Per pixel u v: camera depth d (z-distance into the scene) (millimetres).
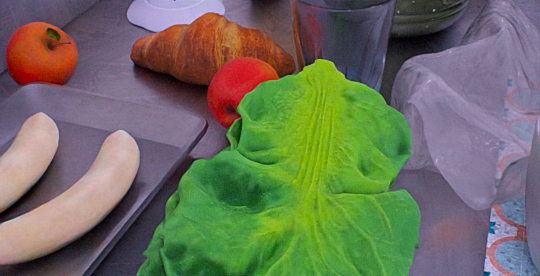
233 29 698
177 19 793
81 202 518
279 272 393
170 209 414
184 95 690
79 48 768
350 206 417
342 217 415
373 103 482
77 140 631
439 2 738
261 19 815
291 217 415
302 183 433
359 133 462
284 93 479
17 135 593
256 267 393
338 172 442
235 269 384
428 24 748
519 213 545
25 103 658
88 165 602
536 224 467
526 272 497
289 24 804
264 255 396
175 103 680
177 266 376
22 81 672
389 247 405
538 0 841
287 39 776
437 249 520
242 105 460
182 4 815
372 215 413
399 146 464
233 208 414
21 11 737
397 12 735
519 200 557
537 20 801
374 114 475
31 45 658
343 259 403
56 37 669
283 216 414
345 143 457
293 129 463
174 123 623
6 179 545
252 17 819
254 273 392
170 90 698
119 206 560
